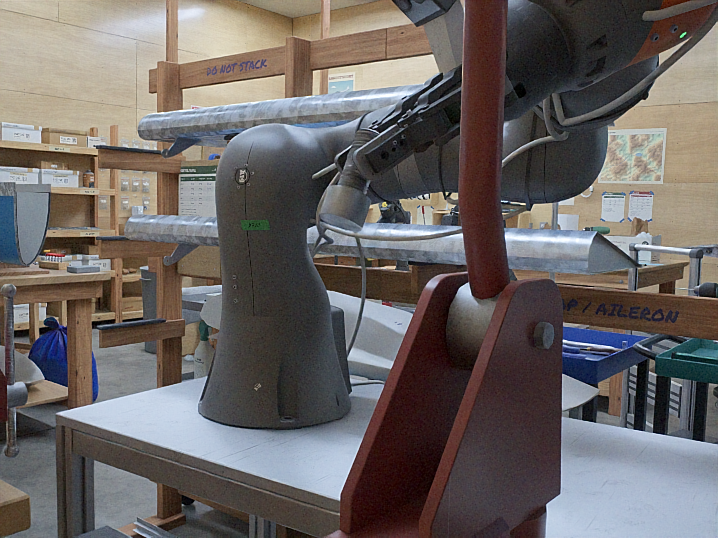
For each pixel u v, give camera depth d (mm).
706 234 6326
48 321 4364
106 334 2388
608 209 6862
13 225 3274
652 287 6641
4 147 6097
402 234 1532
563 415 4301
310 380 1050
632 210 6720
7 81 6509
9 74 6518
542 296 320
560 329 339
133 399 1158
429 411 324
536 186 923
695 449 972
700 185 6337
